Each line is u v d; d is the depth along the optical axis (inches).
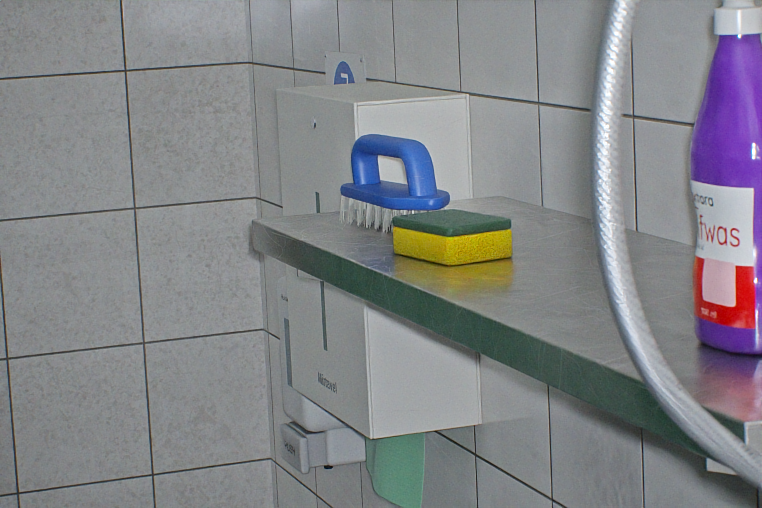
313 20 99.19
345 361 83.01
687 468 65.38
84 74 108.29
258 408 114.46
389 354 80.64
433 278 59.24
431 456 88.93
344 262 64.13
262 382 114.34
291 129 87.17
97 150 109.11
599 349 47.88
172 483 113.23
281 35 104.73
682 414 32.46
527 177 75.60
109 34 108.48
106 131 109.14
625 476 69.95
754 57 45.90
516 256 62.66
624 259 31.69
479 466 83.39
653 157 65.51
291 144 87.40
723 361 45.89
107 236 109.96
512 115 76.39
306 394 88.99
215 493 114.23
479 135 79.79
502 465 80.91
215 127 111.30
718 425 32.81
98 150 109.13
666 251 62.25
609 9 31.19
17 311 108.74
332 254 65.28
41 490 110.57
